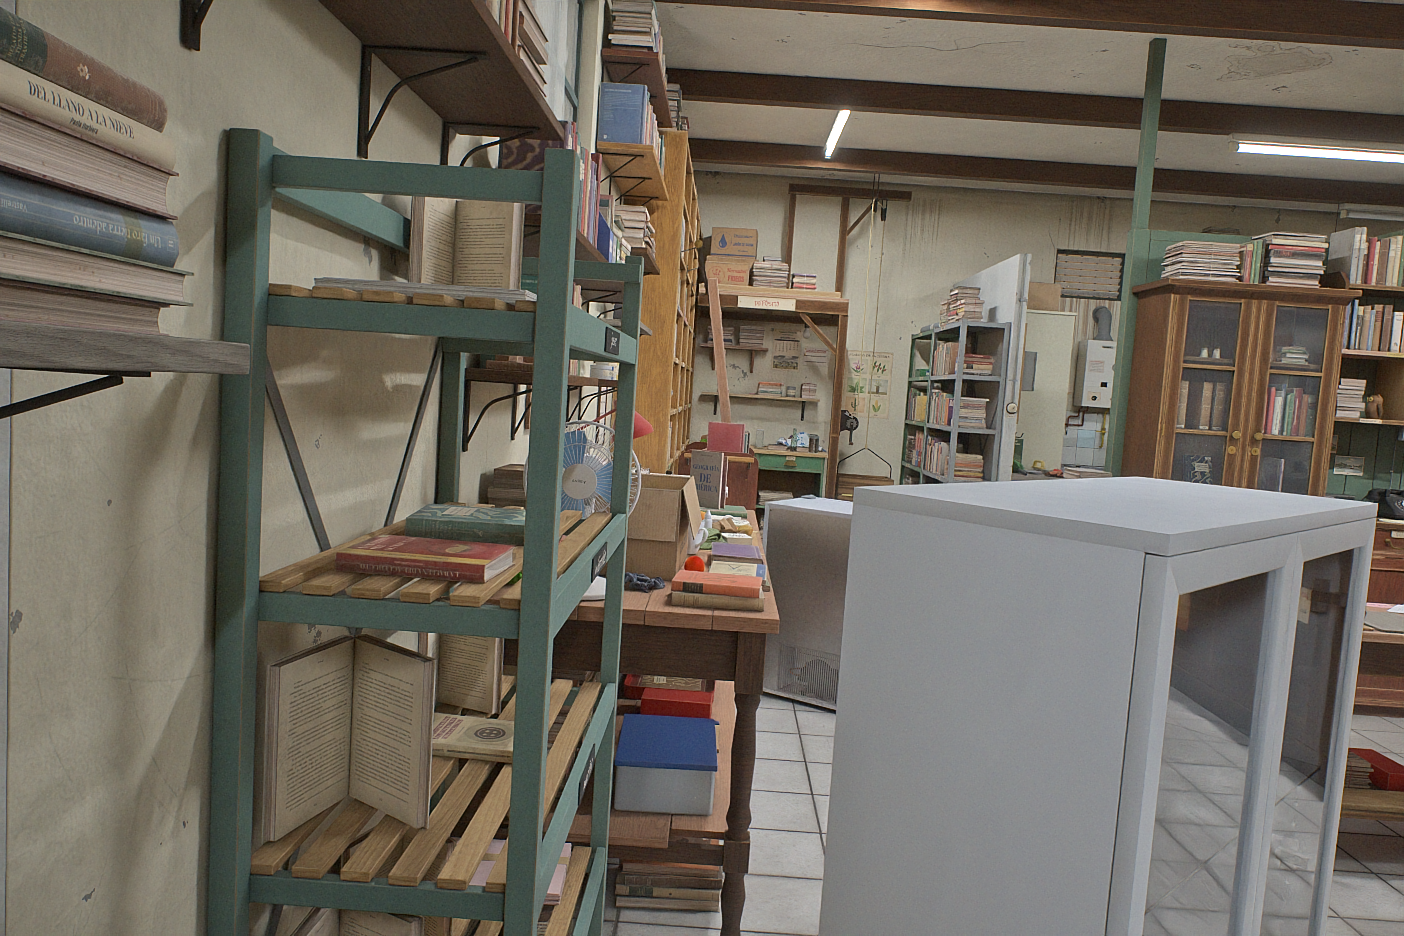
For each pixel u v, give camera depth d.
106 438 0.946
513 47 1.648
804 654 4.113
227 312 1.139
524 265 1.994
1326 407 4.431
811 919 2.440
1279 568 1.130
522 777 1.176
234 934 1.199
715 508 3.861
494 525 1.572
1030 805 0.965
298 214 1.326
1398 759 3.943
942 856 1.039
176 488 1.074
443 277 1.748
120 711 0.999
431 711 1.344
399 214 1.617
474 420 2.337
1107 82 5.369
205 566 1.147
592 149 3.875
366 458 1.643
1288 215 8.138
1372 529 1.426
